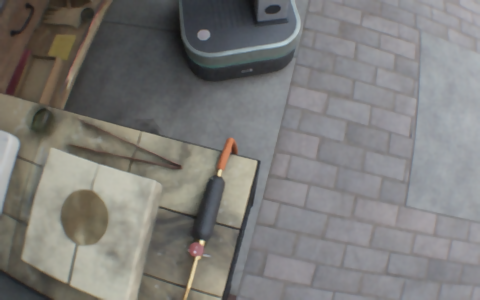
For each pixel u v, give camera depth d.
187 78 1.554
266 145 1.475
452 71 1.572
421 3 1.684
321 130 1.492
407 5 1.673
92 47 1.605
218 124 1.498
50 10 1.399
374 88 1.543
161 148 0.649
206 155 0.646
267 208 1.410
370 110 1.517
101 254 0.537
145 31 1.622
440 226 1.378
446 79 1.560
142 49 1.596
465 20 1.666
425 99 1.530
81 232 0.545
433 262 1.338
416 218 1.391
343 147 1.473
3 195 0.601
